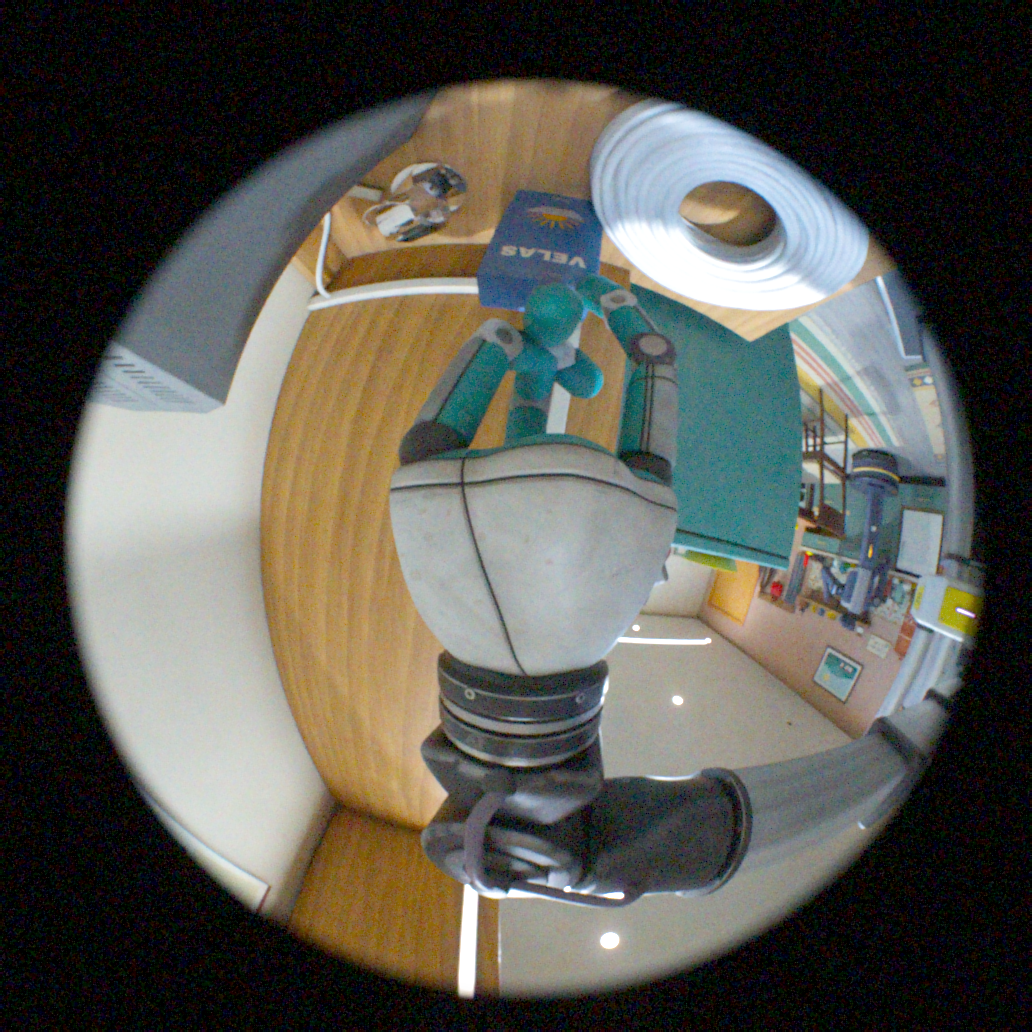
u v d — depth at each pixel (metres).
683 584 4.256
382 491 0.184
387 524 0.188
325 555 0.189
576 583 0.057
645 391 0.079
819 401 0.885
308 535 0.186
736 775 0.075
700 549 0.245
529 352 0.091
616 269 0.161
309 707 0.213
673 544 0.243
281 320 0.124
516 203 0.089
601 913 0.326
